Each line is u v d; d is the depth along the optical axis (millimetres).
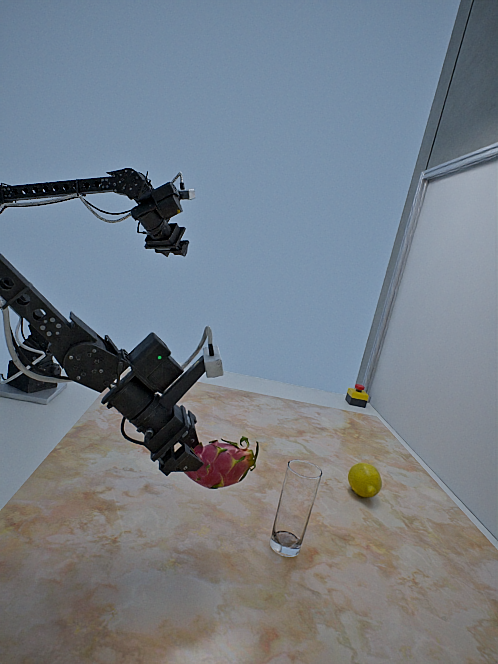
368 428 1525
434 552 877
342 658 587
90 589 607
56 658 503
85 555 666
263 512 882
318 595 691
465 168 1454
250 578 694
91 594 599
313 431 1382
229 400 1493
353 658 591
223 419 1315
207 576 678
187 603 620
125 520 765
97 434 1050
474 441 1126
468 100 1726
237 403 1481
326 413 1585
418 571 806
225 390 1589
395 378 1652
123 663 514
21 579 598
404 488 1128
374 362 1853
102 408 1202
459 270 1363
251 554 751
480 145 1571
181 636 566
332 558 788
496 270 1180
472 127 1653
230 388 1625
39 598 575
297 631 614
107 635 545
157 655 533
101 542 700
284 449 1201
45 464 879
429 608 717
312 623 634
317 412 1574
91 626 552
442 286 1446
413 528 948
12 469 840
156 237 1130
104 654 520
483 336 1177
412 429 1450
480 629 696
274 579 704
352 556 806
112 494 830
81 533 710
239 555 741
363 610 681
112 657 518
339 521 911
